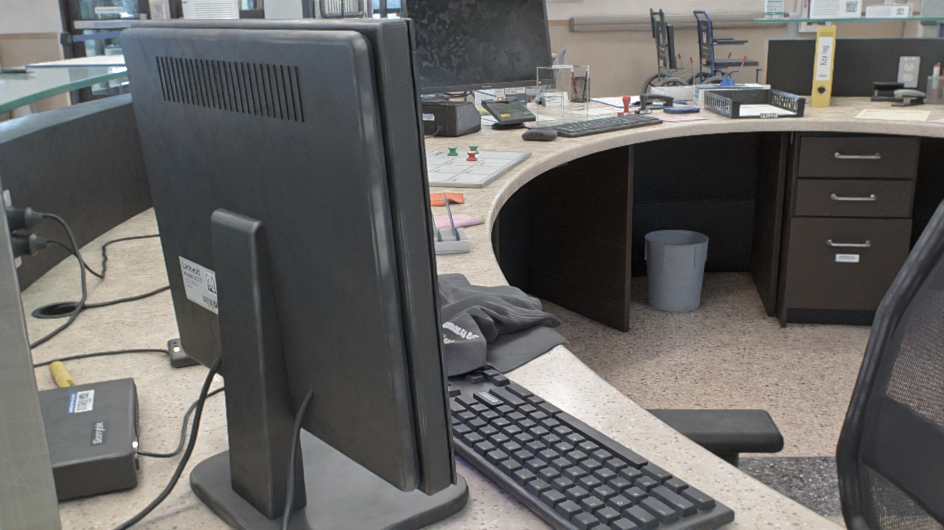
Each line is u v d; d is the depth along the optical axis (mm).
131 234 1704
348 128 537
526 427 848
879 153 3031
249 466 728
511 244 3613
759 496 764
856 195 3082
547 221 3534
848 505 1077
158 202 806
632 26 9240
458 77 2969
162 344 1143
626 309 3242
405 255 557
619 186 3145
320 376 656
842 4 3528
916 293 1006
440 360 596
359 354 603
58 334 1188
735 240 3901
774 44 3650
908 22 9124
